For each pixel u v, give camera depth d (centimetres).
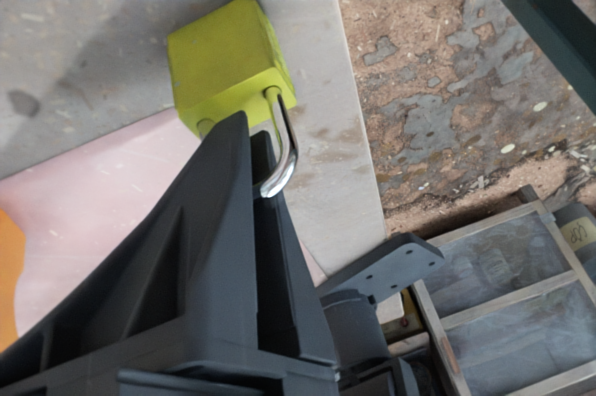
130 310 14.0
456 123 159.3
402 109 146.2
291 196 29.8
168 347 10.3
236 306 11.6
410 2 117.0
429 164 173.1
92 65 19.1
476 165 182.8
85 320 14.5
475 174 187.7
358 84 132.9
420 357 190.4
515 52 141.3
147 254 14.7
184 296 13.1
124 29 18.4
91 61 19.0
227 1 18.8
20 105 19.5
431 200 193.1
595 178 221.3
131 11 17.9
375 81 133.9
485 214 212.7
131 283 14.5
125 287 14.5
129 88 20.5
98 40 18.4
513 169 192.6
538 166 196.1
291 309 13.9
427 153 167.5
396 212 191.7
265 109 17.7
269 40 17.2
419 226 204.3
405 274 41.4
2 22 16.8
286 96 17.5
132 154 23.3
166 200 15.3
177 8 18.4
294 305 14.0
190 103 16.7
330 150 27.5
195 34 18.5
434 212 200.1
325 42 21.7
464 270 209.6
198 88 16.9
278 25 20.3
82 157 22.5
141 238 15.0
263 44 17.0
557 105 168.2
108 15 17.7
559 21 48.1
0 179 22.1
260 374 11.7
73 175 23.2
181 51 18.3
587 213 233.0
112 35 18.4
